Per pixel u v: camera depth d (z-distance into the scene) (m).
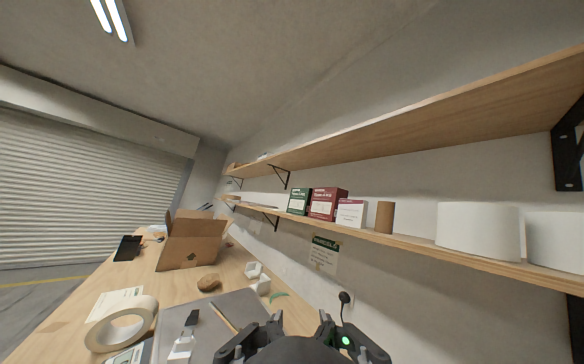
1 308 1.091
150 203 2.185
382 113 0.603
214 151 2.782
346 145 0.501
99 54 1.082
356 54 0.802
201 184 2.650
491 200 0.333
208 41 0.870
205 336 0.351
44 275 1.495
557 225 0.196
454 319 0.325
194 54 0.966
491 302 0.297
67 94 1.530
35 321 1.036
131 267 0.664
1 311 1.069
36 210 1.589
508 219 0.206
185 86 1.276
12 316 1.046
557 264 0.190
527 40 0.361
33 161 1.581
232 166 1.413
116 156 1.954
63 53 1.125
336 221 0.434
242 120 1.683
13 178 1.512
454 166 0.395
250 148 1.866
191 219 0.722
